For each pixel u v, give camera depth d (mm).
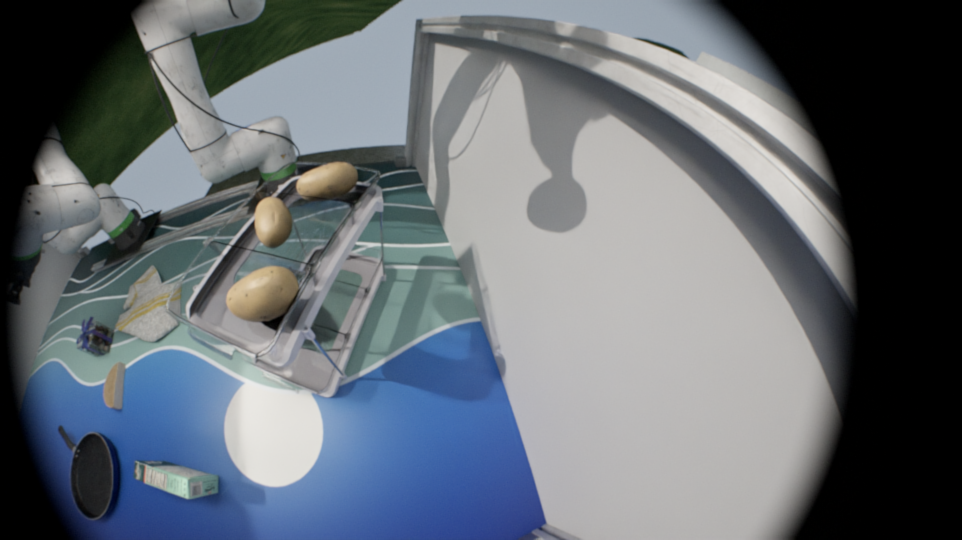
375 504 375
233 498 323
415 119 718
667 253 152
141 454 298
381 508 372
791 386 59
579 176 226
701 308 128
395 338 541
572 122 205
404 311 576
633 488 194
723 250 103
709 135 71
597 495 251
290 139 565
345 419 446
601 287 237
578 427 297
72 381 295
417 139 787
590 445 272
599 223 220
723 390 110
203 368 435
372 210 391
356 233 357
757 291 82
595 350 259
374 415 458
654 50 73
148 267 532
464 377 518
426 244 685
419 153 808
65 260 406
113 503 208
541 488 398
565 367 318
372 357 514
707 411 123
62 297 390
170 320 456
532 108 253
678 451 146
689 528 114
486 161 408
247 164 524
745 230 83
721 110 60
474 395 501
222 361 453
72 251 320
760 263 77
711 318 120
